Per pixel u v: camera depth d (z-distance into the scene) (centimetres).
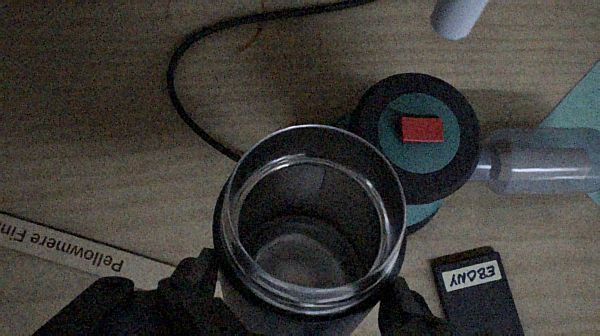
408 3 51.5
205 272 18.3
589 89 50.3
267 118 48.1
